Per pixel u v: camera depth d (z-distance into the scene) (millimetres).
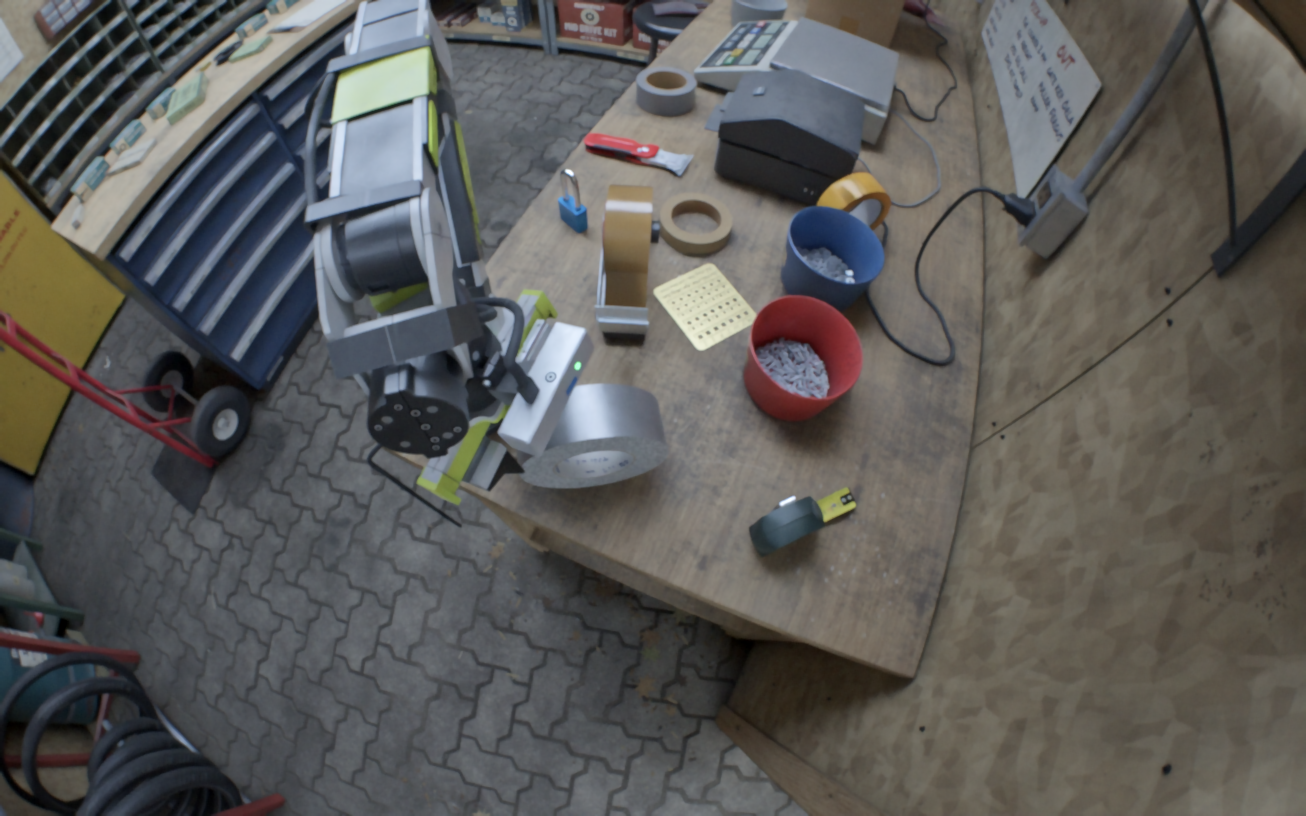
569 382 352
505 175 1934
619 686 1297
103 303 1686
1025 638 343
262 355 1487
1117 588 252
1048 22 464
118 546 1416
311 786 1174
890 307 655
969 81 920
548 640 1341
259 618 1348
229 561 1409
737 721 1056
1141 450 268
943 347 633
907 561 537
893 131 803
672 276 671
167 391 1508
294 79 1051
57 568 1368
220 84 939
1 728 487
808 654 884
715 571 541
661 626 1350
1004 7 670
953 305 658
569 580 1397
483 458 412
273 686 1275
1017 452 472
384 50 281
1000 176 687
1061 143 454
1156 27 197
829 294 597
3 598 870
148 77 1424
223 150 990
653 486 574
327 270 252
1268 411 131
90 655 866
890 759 456
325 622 1351
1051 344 451
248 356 1426
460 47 2386
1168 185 243
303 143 1244
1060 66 442
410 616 1362
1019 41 597
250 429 1570
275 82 1019
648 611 1364
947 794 332
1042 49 499
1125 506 272
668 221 676
